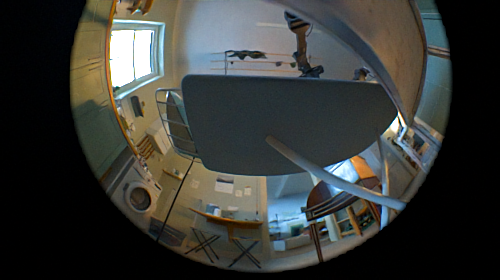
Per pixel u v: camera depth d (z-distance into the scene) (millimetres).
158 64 1811
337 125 323
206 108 297
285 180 3092
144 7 873
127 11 540
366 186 257
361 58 125
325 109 306
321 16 96
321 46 2213
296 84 286
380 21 106
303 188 3654
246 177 1720
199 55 2215
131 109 916
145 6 872
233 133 317
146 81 1445
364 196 66
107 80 280
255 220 610
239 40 2170
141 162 660
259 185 1549
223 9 2006
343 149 361
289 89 288
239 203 1116
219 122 308
